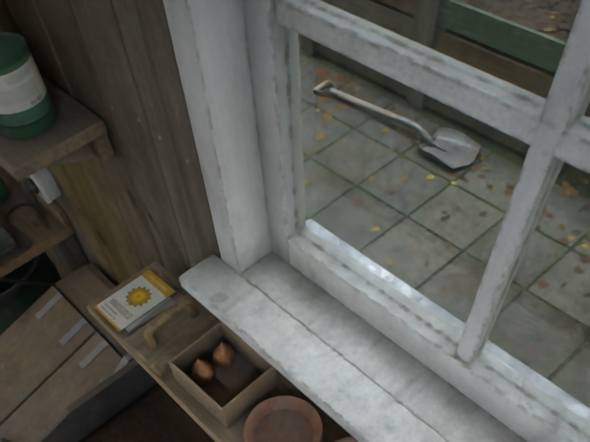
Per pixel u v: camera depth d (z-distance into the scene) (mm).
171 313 858
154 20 550
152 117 690
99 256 1431
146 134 737
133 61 636
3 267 1389
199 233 814
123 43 632
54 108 804
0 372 1385
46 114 788
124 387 1126
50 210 1452
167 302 947
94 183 1055
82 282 1449
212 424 822
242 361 868
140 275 987
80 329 1365
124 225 1080
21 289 1567
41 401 1321
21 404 1342
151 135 732
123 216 1050
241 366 864
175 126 659
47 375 1343
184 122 636
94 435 1137
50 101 792
